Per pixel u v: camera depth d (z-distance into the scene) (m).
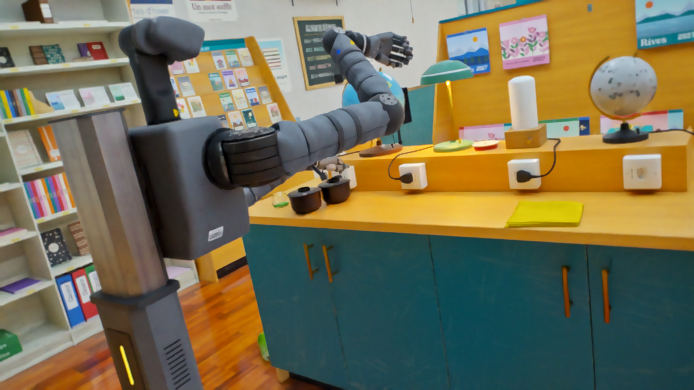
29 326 3.033
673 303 1.154
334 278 1.797
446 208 1.583
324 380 1.999
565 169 1.519
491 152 1.659
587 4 3.075
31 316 3.041
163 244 1.016
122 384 1.034
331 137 1.006
